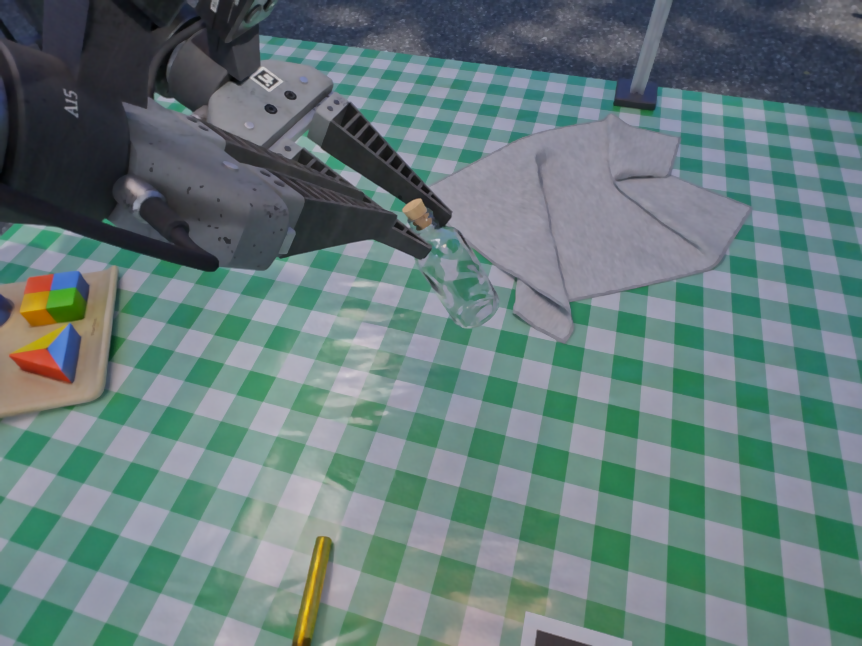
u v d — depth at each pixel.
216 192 0.174
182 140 0.190
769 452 0.481
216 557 0.436
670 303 0.583
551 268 0.597
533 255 0.612
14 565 0.436
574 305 0.584
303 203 0.214
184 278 0.618
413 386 0.528
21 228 0.672
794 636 0.396
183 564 0.434
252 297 0.599
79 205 0.165
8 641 0.404
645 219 0.660
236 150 0.241
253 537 0.445
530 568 0.427
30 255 0.644
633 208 0.672
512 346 0.553
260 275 0.618
